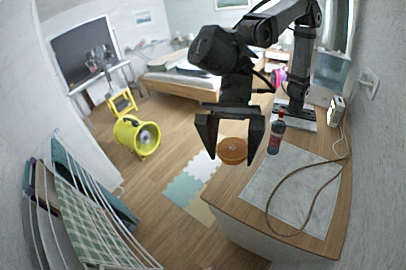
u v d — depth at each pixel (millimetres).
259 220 306
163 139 1733
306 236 254
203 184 1249
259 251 595
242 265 746
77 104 1691
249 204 339
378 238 115
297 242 250
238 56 226
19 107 367
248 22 229
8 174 232
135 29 2917
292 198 331
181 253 835
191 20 3177
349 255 165
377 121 266
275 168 404
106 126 2119
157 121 2024
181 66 1893
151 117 2121
